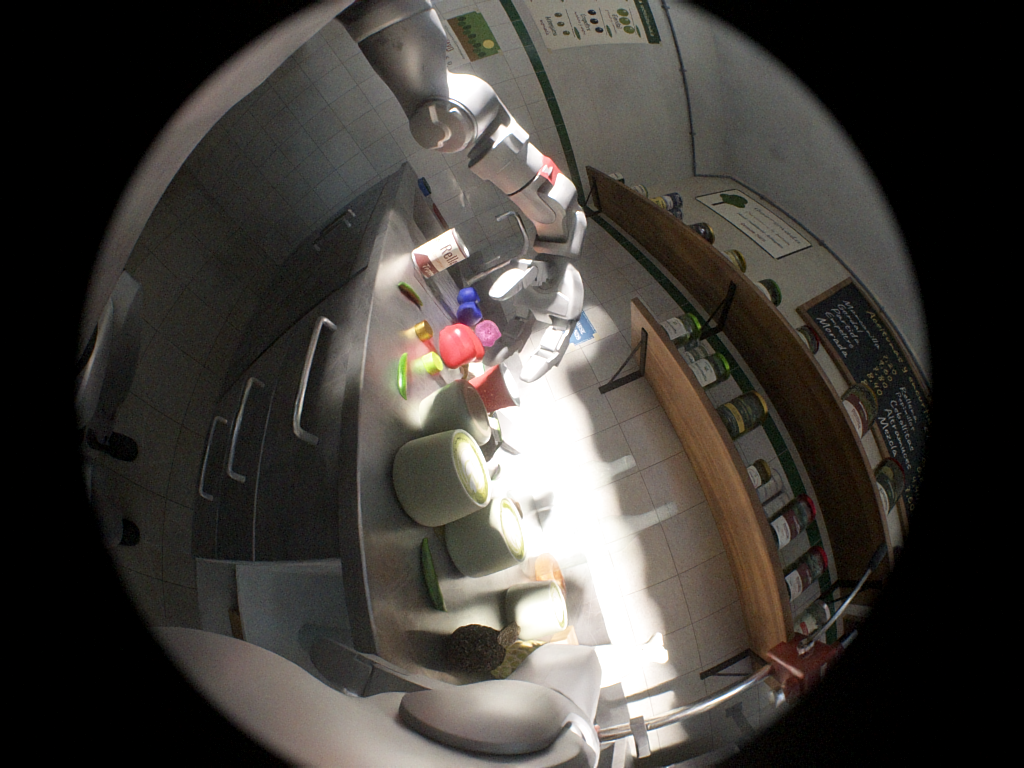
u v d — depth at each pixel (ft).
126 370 0.465
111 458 0.692
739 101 2.033
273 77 1.255
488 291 4.102
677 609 1.595
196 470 1.722
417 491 0.787
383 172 3.278
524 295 1.139
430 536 0.891
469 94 0.495
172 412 1.595
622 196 3.233
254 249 3.259
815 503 1.389
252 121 1.667
